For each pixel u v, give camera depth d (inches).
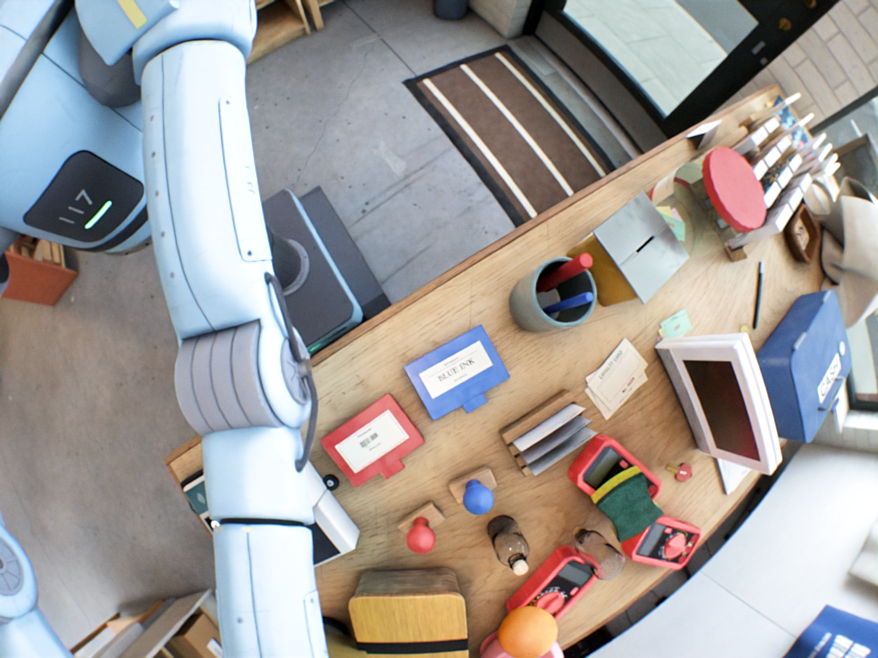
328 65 56.41
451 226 53.67
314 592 7.32
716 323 17.21
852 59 10.57
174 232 7.48
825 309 14.16
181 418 47.72
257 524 7.37
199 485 13.68
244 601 5.81
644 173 18.00
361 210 53.23
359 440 14.91
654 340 16.85
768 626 18.12
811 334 13.83
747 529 35.82
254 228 9.16
